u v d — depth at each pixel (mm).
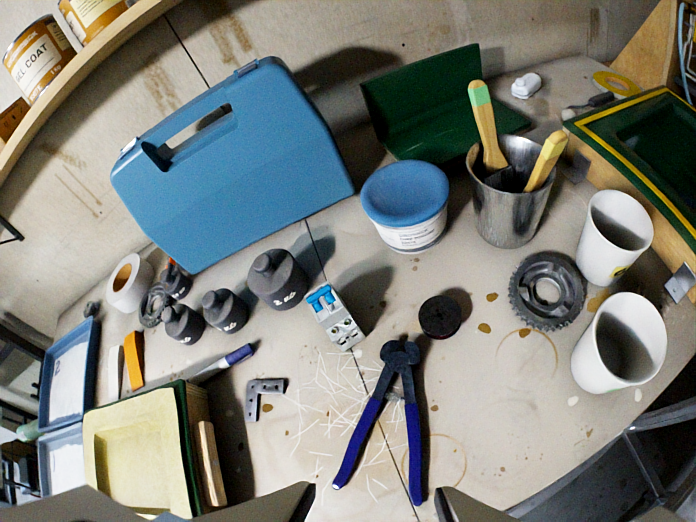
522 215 335
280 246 540
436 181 401
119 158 357
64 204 520
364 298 434
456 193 486
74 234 587
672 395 689
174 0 285
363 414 335
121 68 392
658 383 230
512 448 270
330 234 519
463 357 348
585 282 339
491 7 515
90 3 204
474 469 272
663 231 283
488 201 343
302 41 499
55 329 771
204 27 410
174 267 583
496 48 607
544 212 415
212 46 444
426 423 319
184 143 416
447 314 366
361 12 482
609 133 367
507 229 365
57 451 424
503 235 379
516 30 572
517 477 249
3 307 587
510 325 348
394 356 359
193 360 463
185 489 275
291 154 439
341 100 626
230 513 51
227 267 555
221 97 362
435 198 385
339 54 542
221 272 554
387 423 332
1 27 156
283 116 394
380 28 519
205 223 479
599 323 275
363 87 490
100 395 485
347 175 502
